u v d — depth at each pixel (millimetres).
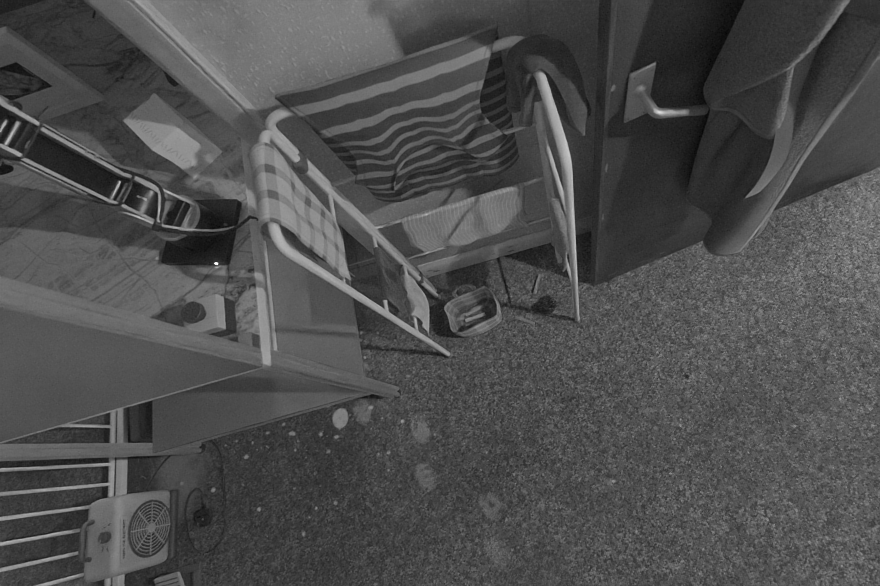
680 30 730
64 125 1252
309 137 1056
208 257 1062
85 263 1126
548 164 1151
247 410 1594
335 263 950
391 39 878
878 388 1531
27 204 1199
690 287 1703
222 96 891
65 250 1144
